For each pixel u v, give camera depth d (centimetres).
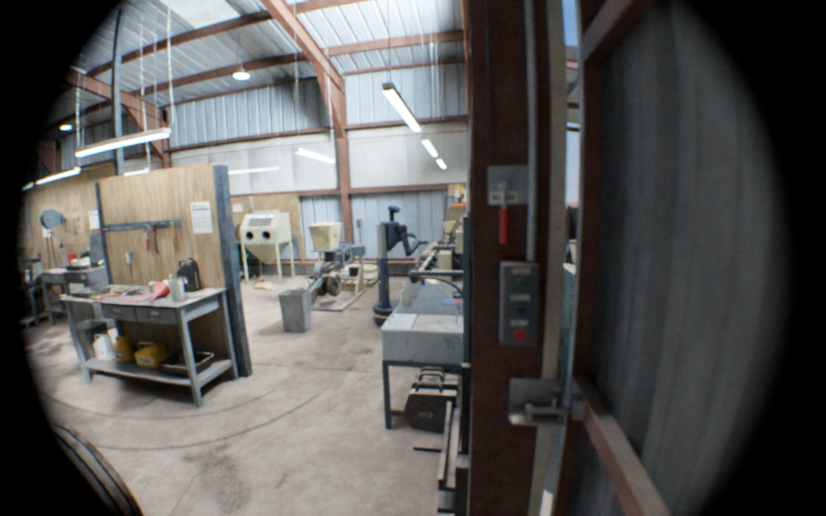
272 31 554.8
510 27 81.1
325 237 510.9
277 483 188.3
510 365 97.4
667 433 55.1
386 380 231.8
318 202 764.7
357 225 593.0
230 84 729.5
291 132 725.6
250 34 557.4
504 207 85.8
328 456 212.3
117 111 433.1
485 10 81.3
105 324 323.7
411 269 753.8
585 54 82.1
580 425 102.8
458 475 122.0
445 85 672.2
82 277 416.0
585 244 93.0
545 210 88.0
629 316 73.3
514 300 86.6
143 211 306.2
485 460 104.6
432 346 221.2
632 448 67.1
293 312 429.3
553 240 88.7
